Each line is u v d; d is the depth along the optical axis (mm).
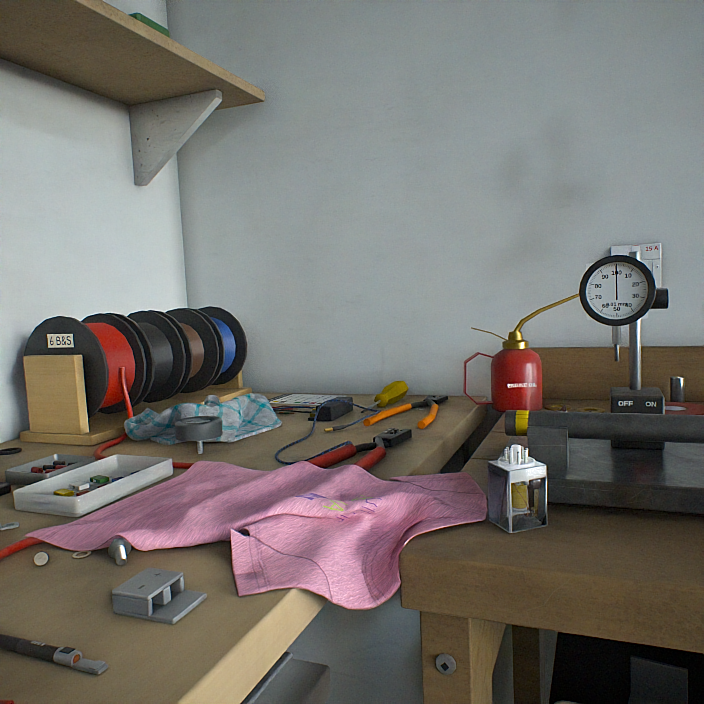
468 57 1094
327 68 1191
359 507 537
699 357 989
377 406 1091
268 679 459
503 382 982
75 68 998
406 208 1163
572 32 1029
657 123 998
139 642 369
